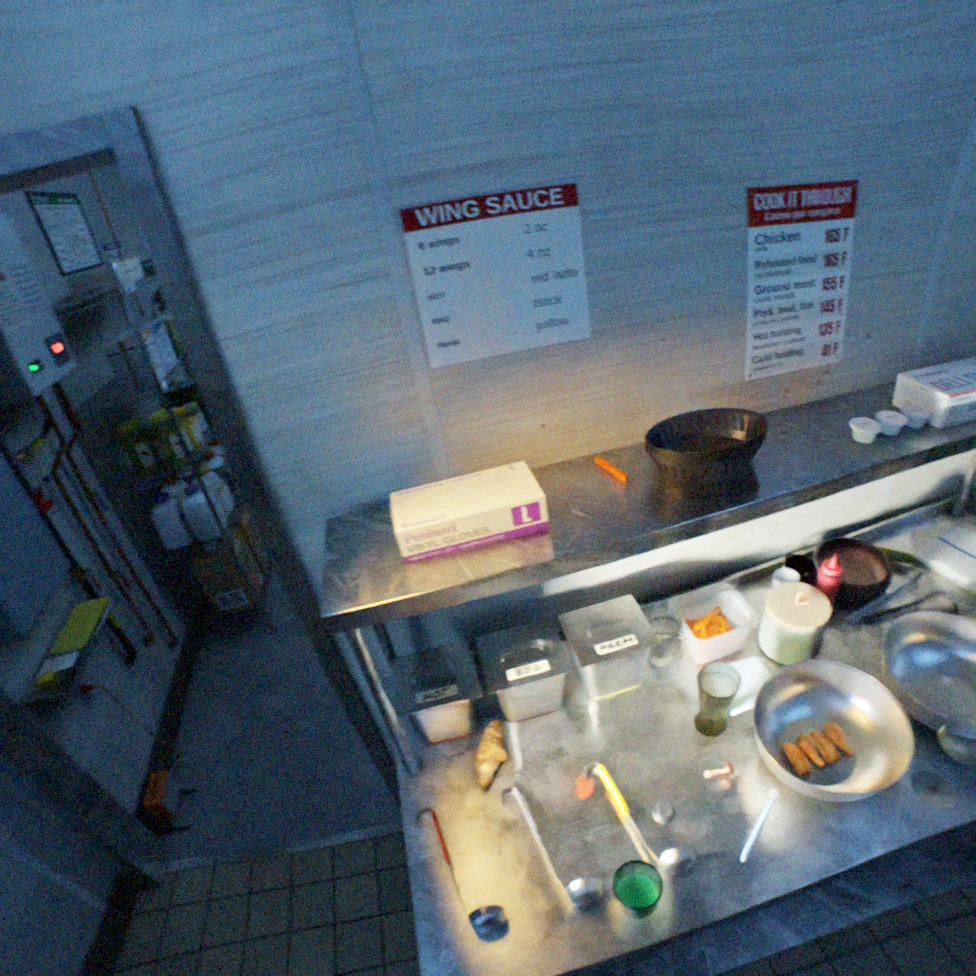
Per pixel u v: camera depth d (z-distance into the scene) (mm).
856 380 1172
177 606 2666
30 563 1552
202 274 825
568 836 930
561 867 881
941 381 968
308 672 2577
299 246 837
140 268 2151
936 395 942
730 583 1371
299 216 813
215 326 871
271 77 700
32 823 1393
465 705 1095
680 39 761
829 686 1018
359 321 918
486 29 717
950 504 1432
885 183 940
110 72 654
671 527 864
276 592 3147
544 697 1135
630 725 1111
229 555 2624
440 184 829
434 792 1056
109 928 1538
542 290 945
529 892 852
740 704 1079
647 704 1146
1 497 1483
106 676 1956
